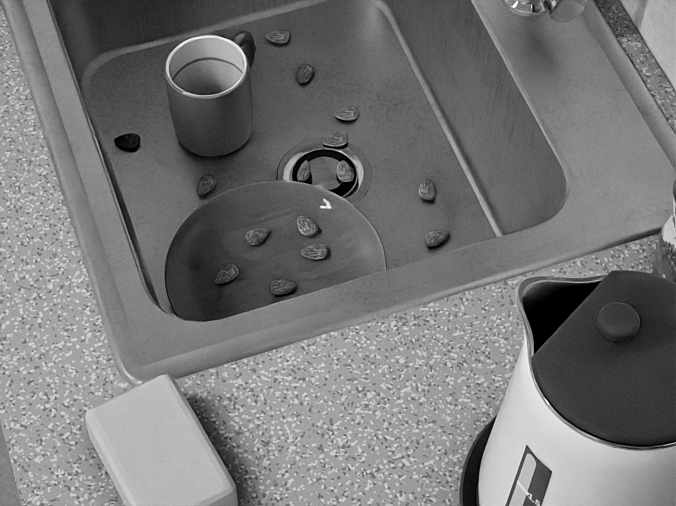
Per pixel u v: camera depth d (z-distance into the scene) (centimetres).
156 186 147.6
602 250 122.2
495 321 118.5
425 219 145.1
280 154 149.7
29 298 120.1
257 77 155.3
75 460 112.1
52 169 127.3
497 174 141.7
